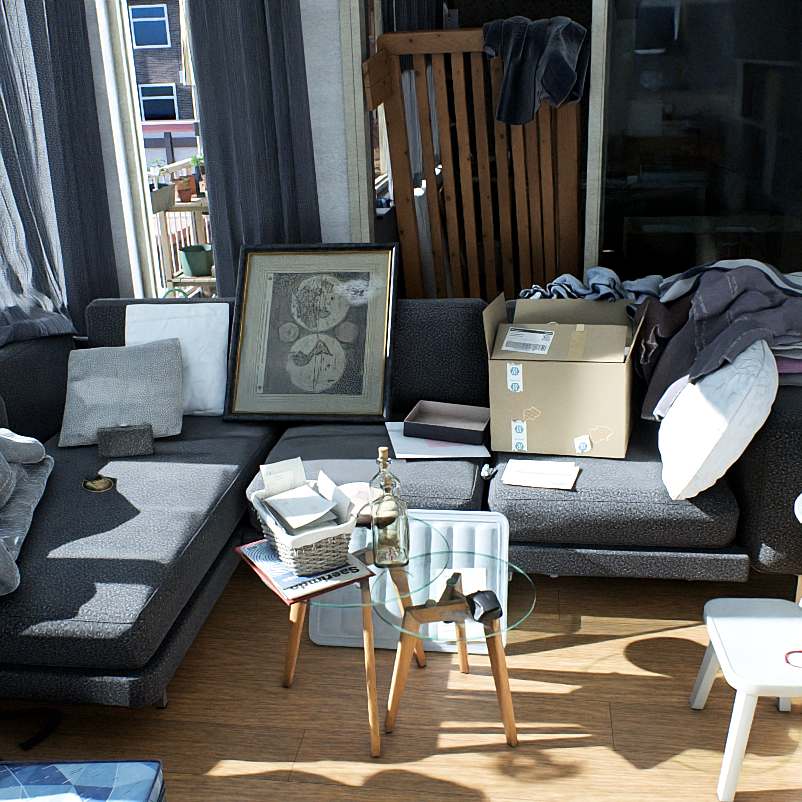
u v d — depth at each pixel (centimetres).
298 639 261.6
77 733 253.5
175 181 635.1
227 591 318.4
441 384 356.0
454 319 349.4
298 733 250.5
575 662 275.1
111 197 468.7
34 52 397.9
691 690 261.4
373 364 346.8
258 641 290.5
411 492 291.9
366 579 237.4
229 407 348.5
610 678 267.6
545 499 285.3
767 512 275.6
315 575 232.2
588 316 330.2
